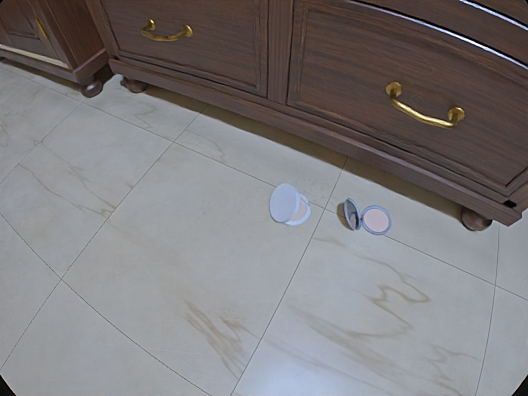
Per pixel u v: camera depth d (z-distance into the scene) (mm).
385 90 377
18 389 343
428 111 365
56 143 656
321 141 523
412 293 449
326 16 333
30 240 503
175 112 703
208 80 553
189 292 458
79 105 739
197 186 576
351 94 414
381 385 370
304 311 440
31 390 346
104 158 622
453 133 368
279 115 525
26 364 369
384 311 435
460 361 378
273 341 414
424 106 363
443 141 389
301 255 494
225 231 520
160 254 495
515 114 290
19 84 839
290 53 414
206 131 662
